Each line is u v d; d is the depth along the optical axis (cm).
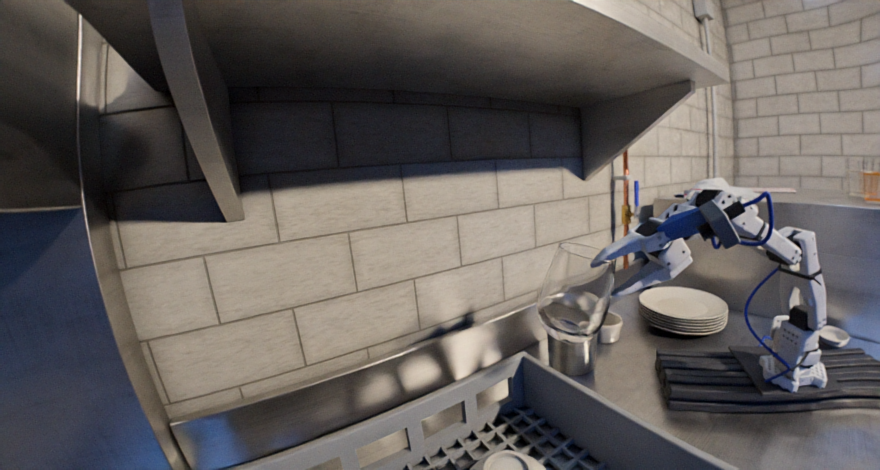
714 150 114.7
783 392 34.7
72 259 24.1
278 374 42.8
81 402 24.3
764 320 62.2
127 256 31.7
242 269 39.3
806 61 99.8
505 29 30.3
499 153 59.8
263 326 41.3
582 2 25.8
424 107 50.7
